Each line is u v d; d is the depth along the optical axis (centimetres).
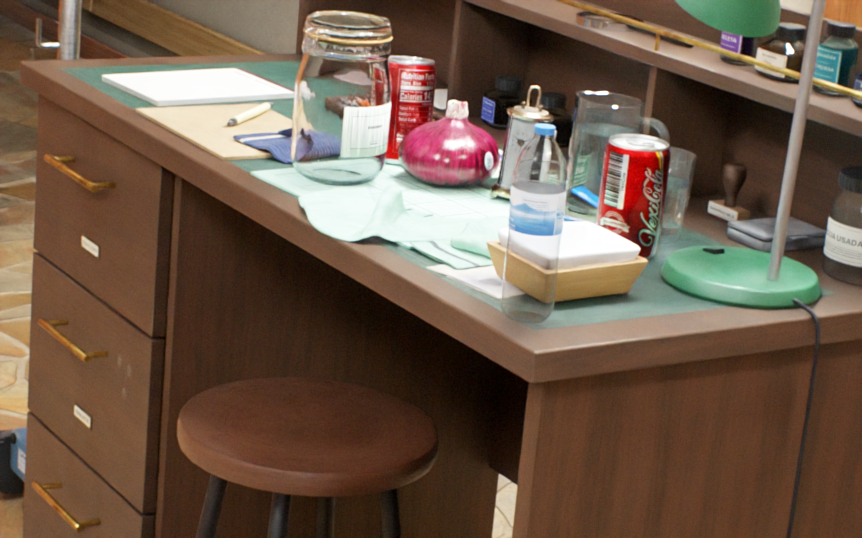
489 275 198.4
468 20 261.4
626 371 187.6
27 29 698.4
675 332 187.3
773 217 230.5
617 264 193.7
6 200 494.6
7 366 386.3
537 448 184.5
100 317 261.0
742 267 201.9
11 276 438.6
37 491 274.2
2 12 716.4
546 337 182.5
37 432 282.6
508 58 266.5
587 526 190.6
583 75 258.1
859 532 211.6
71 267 267.7
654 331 187.0
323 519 249.2
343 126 220.7
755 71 221.5
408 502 274.6
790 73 209.7
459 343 271.4
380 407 241.0
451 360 271.5
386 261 200.5
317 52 218.3
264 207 218.5
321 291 257.2
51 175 271.0
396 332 265.3
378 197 222.0
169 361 248.8
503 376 275.4
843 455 206.8
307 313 257.0
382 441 230.8
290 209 215.4
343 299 259.3
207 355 250.9
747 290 196.4
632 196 205.8
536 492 185.9
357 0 297.3
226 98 261.0
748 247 217.6
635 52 230.2
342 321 260.2
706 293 197.4
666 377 190.5
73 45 300.8
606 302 194.1
